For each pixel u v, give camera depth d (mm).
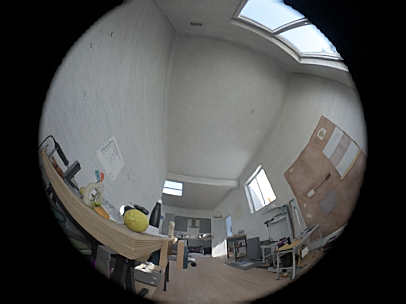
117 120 725
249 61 1438
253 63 1452
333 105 516
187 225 4989
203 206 5687
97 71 284
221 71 1638
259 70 1529
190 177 3527
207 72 1662
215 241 2931
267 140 2507
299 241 357
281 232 1101
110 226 62
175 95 1953
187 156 3007
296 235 721
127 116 880
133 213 180
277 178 1869
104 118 540
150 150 1752
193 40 1215
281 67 1355
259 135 2530
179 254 165
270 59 1301
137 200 1250
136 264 75
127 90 740
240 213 2962
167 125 2381
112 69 419
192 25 818
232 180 3740
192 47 1319
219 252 2512
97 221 55
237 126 2393
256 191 2730
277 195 1704
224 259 1719
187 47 1315
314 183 873
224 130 2470
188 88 1869
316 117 956
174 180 3347
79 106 253
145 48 664
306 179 1076
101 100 449
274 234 1241
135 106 988
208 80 1766
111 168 700
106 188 596
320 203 600
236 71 1613
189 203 5383
